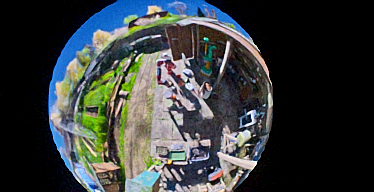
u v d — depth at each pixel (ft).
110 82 12.819
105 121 7.903
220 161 3.703
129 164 5.982
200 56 8.260
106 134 7.752
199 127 6.065
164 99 5.175
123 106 9.108
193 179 3.735
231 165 2.511
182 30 5.140
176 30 5.174
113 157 6.643
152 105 8.186
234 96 5.761
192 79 5.248
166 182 4.272
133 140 7.126
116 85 10.724
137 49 17.160
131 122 8.047
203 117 6.307
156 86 9.017
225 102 6.025
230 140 3.621
